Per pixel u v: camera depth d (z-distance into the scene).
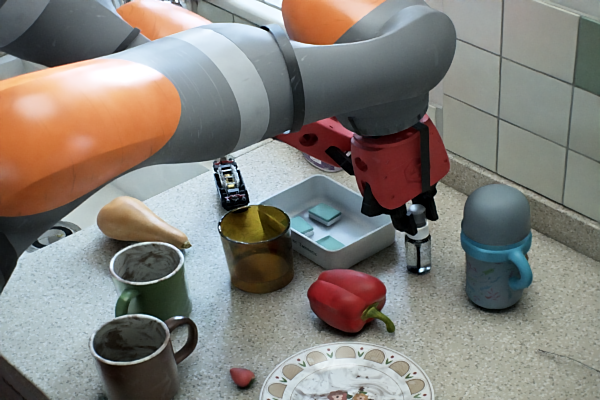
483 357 1.331
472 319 1.382
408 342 1.358
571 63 1.307
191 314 1.423
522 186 1.494
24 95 0.897
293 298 1.434
